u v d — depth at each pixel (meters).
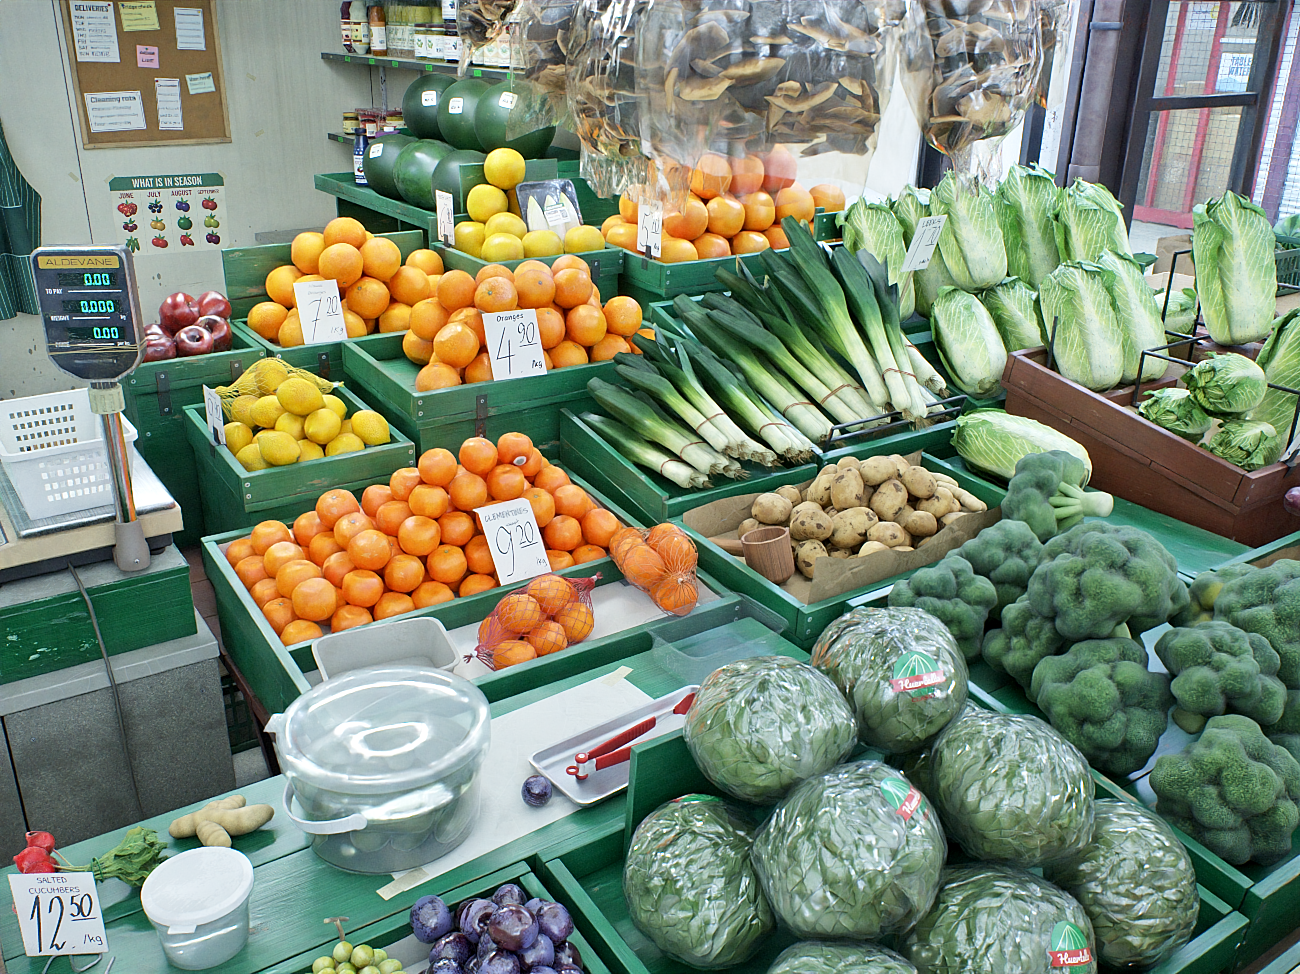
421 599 1.753
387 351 2.354
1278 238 4.394
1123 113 4.003
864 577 1.777
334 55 4.687
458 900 1.194
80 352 1.597
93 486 1.722
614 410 2.122
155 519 1.763
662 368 2.100
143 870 1.205
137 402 2.152
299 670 1.569
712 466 2.019
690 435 2.078
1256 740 1.326
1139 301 2.338
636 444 2.120
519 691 1.612
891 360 2.246
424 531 1.768
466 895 1.199
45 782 1.722
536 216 2.632
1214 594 1.626
